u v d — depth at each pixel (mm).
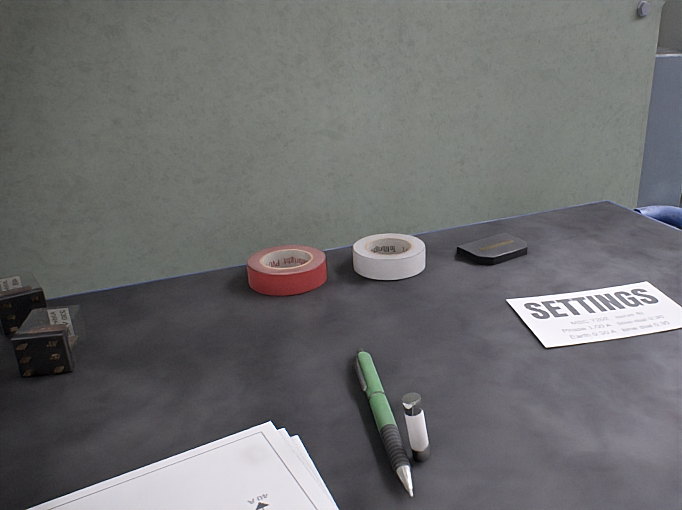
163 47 544
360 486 326
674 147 968
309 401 390
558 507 317
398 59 653
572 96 782
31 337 396
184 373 413
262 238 645
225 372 416
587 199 853
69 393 390
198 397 391
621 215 724
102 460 338
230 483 322
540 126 773
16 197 527
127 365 420
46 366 405
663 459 352
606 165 850
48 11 496
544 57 742
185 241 607
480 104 720
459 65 690
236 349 442
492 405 392
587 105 799
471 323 485
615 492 328
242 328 468
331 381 410
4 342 441
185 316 482
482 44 696
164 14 536
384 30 636
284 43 592
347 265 576
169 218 593
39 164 527
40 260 551
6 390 391
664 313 506
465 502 319
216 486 320
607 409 392
